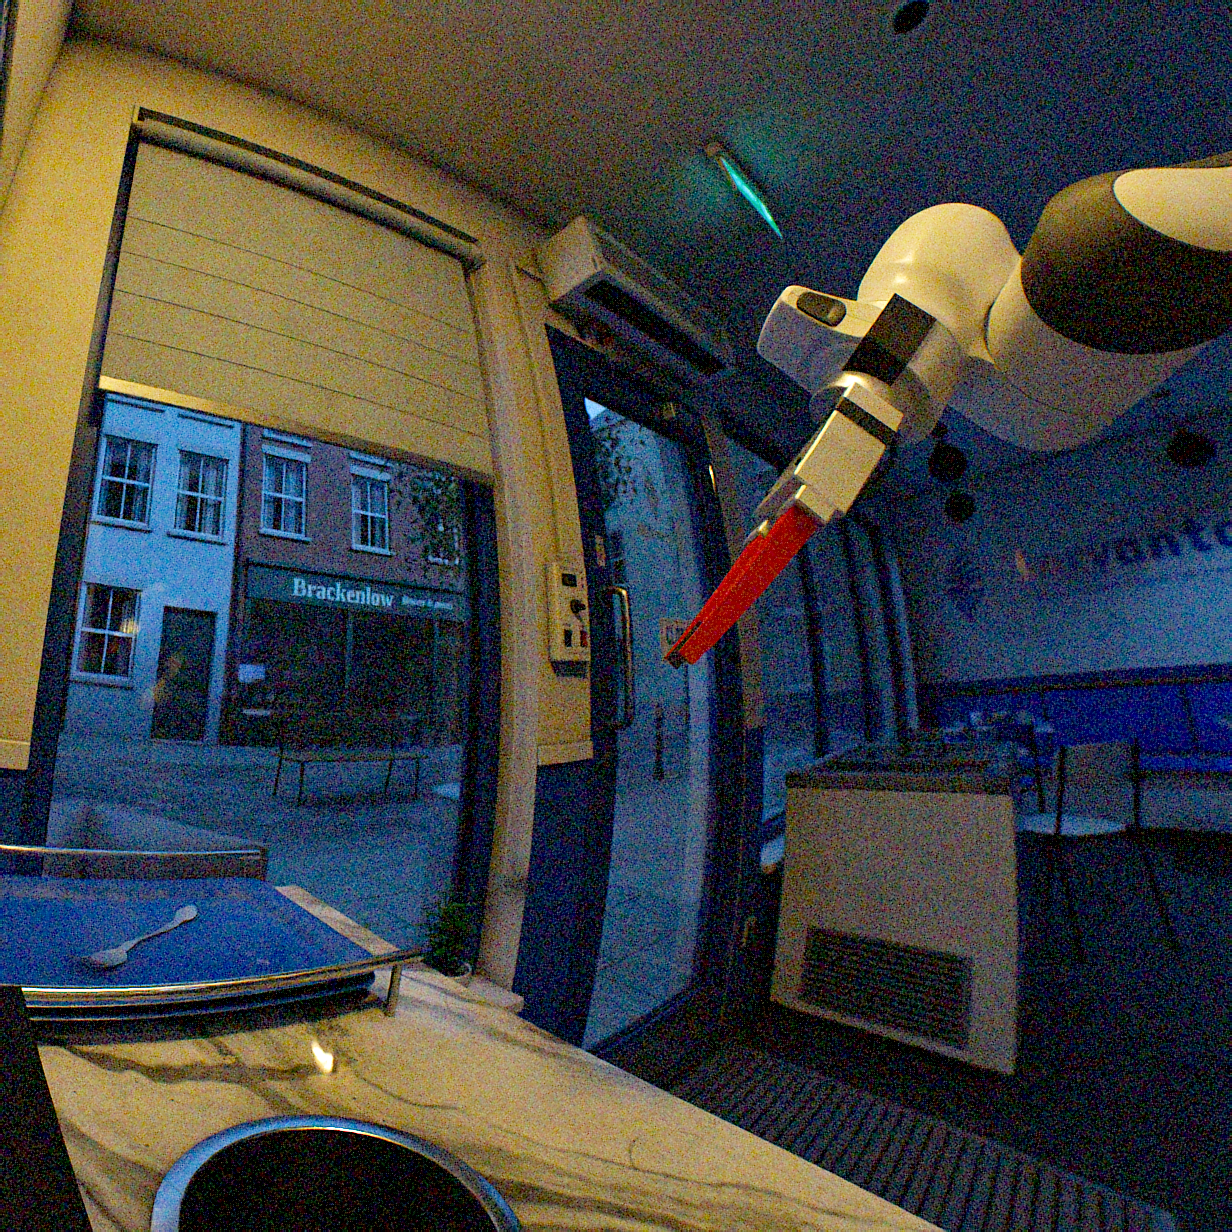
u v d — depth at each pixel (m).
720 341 1.371
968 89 0.498
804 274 1.247
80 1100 0.240
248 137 1.184
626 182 1.231
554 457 1.141
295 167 1.233
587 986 0.810
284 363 1.067
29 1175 0.117
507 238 1.381
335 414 1.067
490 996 0.757
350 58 1.133
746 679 1.224
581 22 0.869
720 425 1.554
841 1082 0.508
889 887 0.687
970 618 1.852
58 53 1.107
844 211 0.969
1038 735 1.246
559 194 1.353
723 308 1.547
